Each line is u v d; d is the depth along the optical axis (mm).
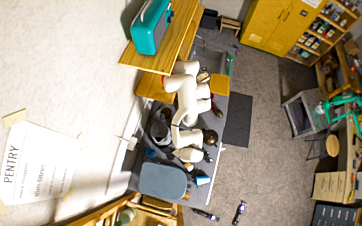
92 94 502
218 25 2907
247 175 2026
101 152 651
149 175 848
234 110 2325
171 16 655
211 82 1424
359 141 1496
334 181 1545
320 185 1787
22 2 149
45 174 310
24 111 233
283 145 2193
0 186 159
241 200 1906
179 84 719
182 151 789
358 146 1465
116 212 961
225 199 1905
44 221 287
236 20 2674
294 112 2220
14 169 206
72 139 431
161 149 1210
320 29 1908
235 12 2585
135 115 972
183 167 1176
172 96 905
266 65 2661
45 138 310
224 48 1576
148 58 628
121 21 536
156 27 521
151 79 932
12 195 189
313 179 2023
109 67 566
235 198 1914
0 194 154
